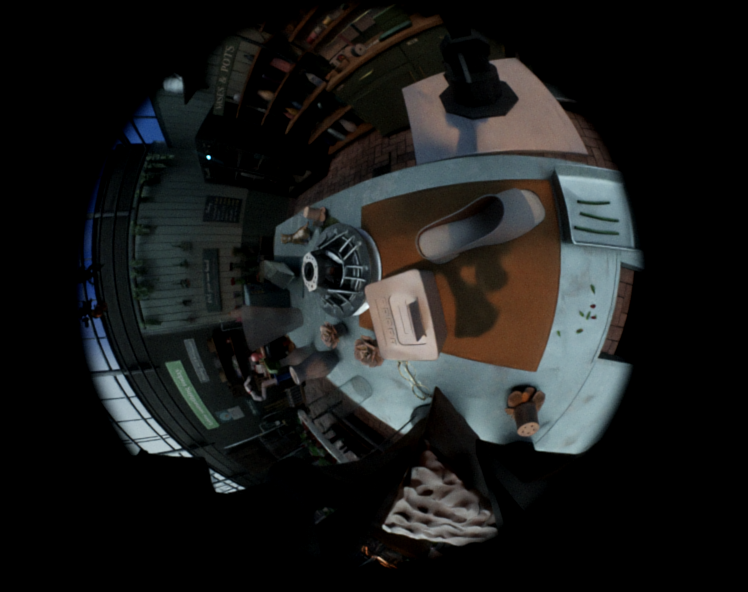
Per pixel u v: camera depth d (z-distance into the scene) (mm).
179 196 1024
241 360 2328
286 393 3048
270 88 544
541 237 122
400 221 311
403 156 1105
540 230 122
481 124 141
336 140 1574
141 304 721
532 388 115
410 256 303
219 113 462
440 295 265
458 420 58
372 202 359
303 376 397
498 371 178
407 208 295
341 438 1527
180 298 1360
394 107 707
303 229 537
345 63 326
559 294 105
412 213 289
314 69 443
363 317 410
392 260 335
